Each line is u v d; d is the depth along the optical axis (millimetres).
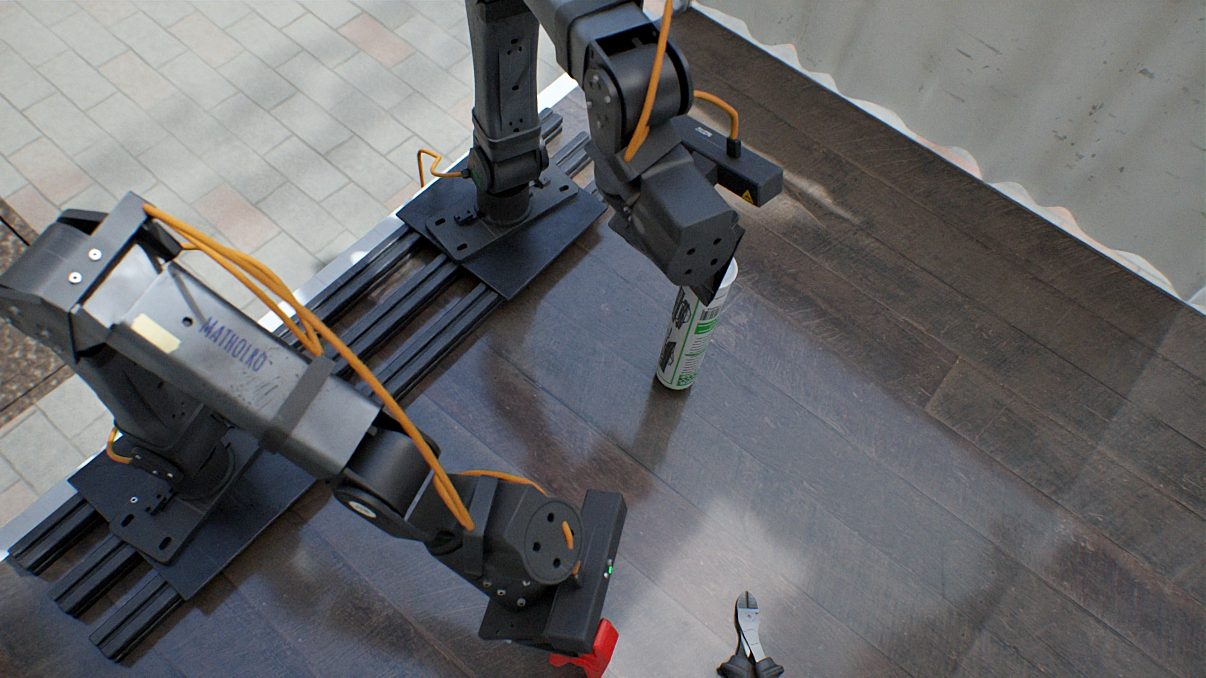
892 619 971
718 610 963
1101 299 1203
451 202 1160
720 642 946
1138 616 993
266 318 1101
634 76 643
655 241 683
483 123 973
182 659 900
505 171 1024
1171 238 1192
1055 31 1109
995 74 1197
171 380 605
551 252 1132
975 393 1117
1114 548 1030
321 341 1088
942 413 1100
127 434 790
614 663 928
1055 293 1202
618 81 639
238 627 919
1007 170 1269
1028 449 1084
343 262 1149
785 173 1272
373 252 1120
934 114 1286
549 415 1061
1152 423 1114
